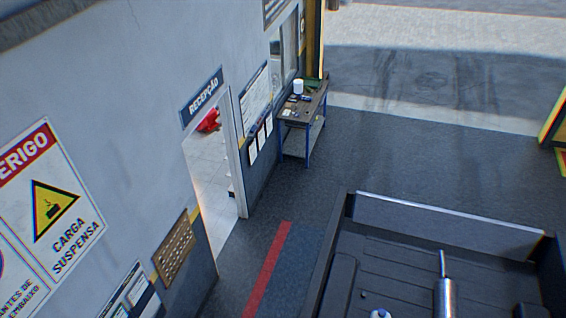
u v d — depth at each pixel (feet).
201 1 9.871
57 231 6.784
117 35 7.276
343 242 10.491
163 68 8.864
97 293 8.170
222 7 11.001
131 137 8.244
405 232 10.573
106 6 6.883
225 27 11.414
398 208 10.051
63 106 6.410
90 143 7.147
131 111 8.080
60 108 6.361
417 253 10.130
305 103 18.565
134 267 9.225
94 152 7.289
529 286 9.304
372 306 9.065
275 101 18.074
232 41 12.046
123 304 9.090
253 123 15.169
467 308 8.957
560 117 18.354
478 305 9.000
